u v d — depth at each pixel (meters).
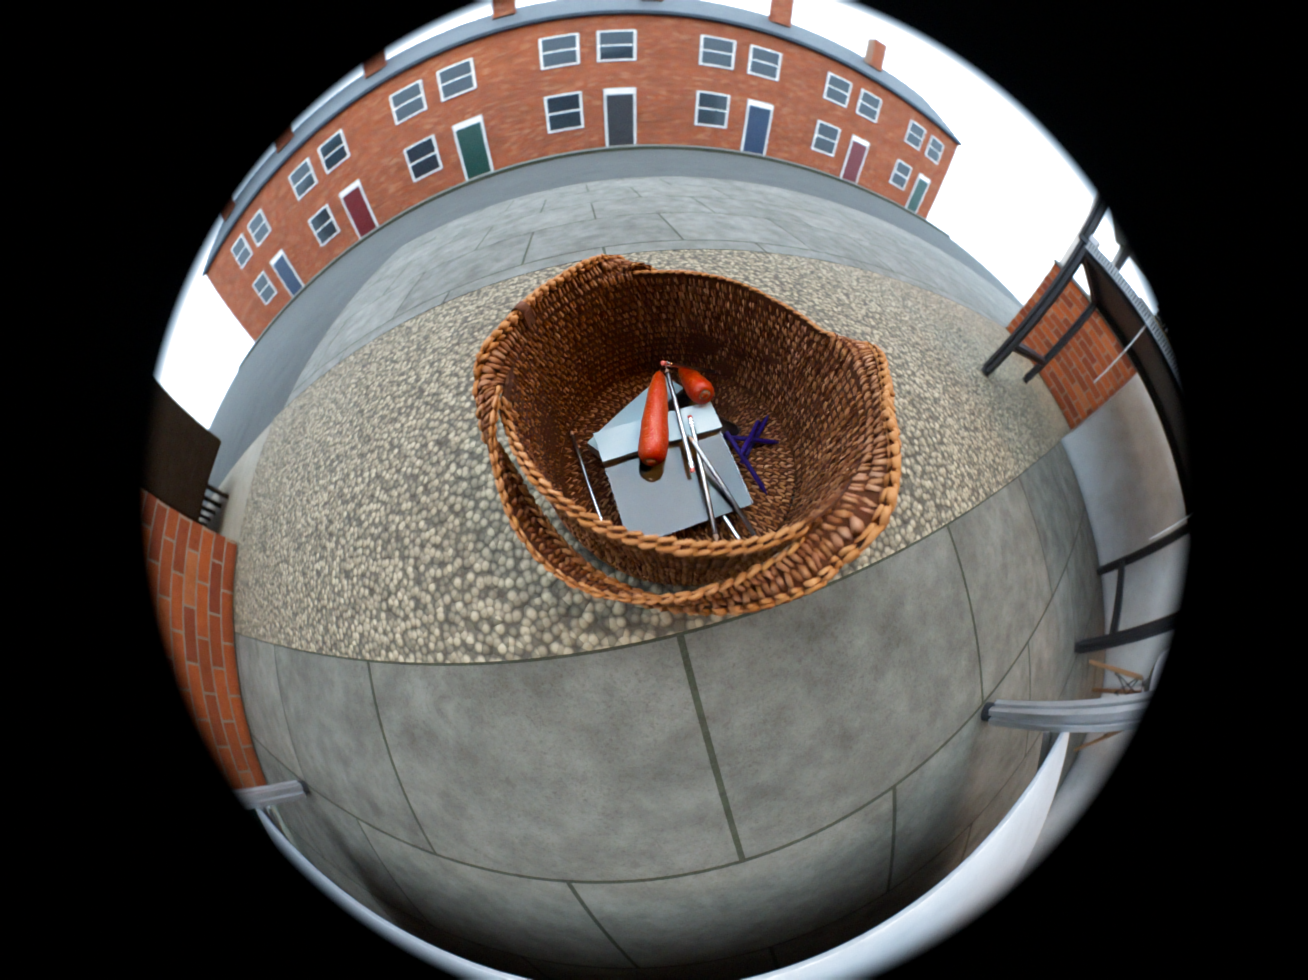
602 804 0.263
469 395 0.525
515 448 0.242
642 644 0.366
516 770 0.274
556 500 0.223
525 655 0.350
